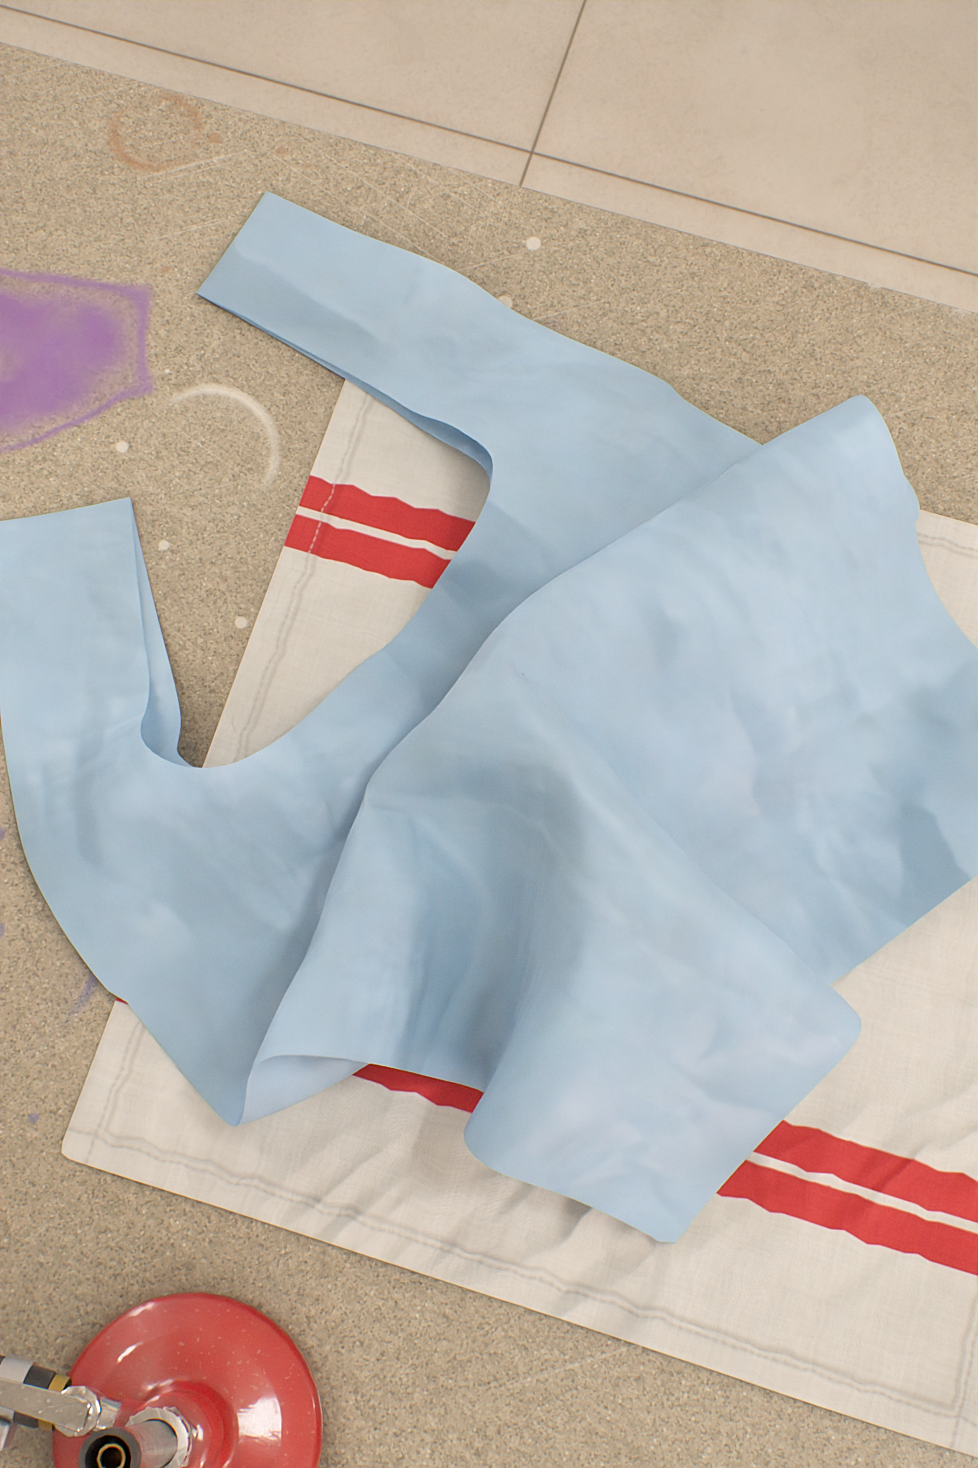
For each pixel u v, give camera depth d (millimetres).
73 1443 581
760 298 715
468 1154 618
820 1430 596
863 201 1705
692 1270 609
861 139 1724
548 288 715
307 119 1724
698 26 1758
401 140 1718
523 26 1756
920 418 701
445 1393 598
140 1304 597
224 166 729
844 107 1734
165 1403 550
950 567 682
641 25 1758
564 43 1751
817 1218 614
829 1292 607
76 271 715
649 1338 602
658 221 1697
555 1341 603
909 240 1694
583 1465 592
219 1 1760
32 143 731
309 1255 610
